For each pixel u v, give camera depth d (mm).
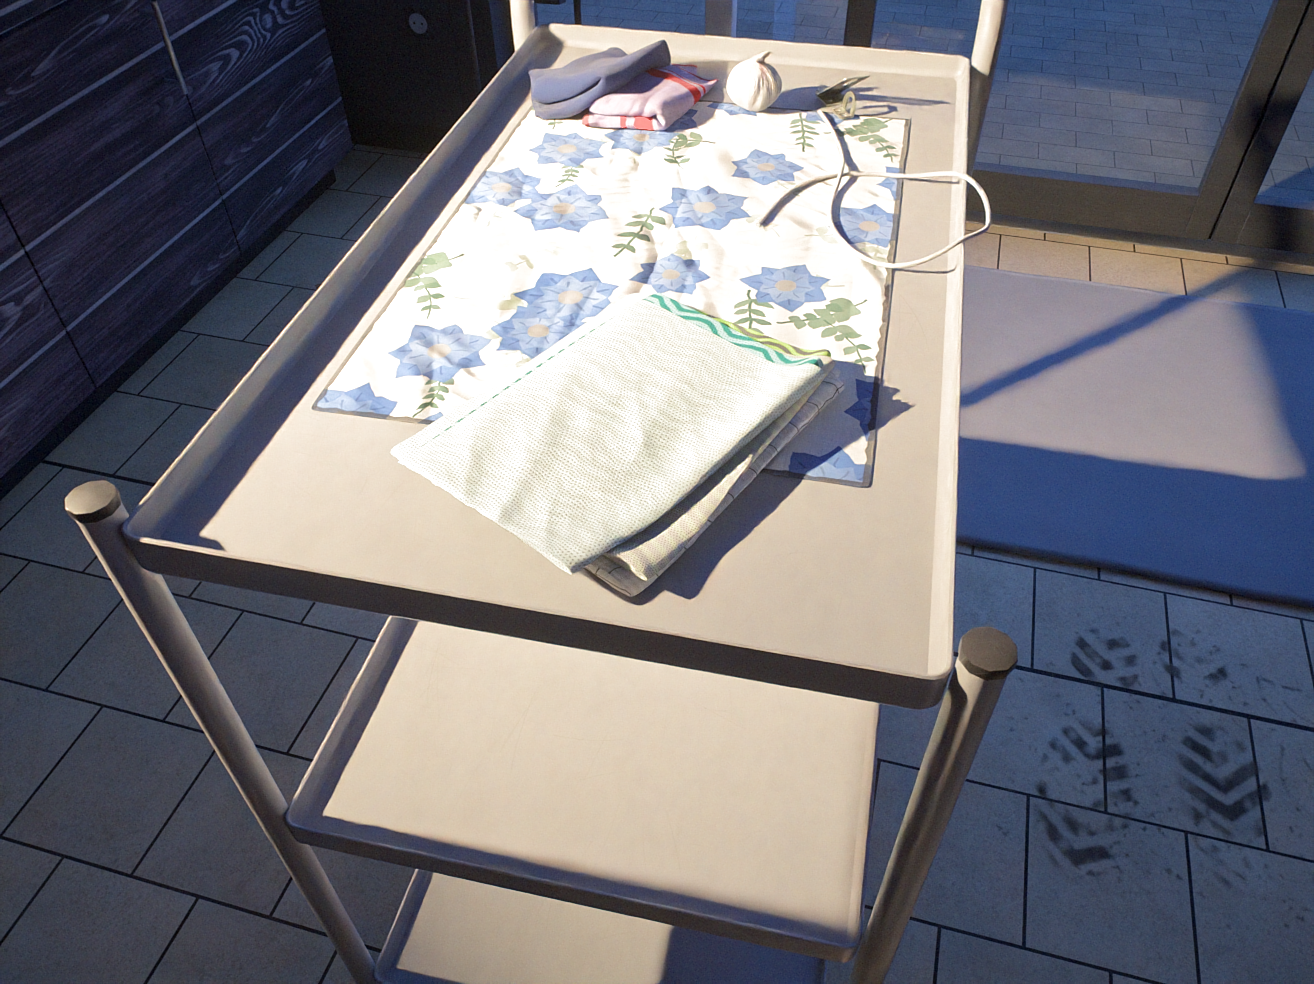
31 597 1688
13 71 1631
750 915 753
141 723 1514
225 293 2324
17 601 1682
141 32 1871
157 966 1264
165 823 1400
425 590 523
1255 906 1307
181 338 2202
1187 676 1560
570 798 821
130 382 2094
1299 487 1845
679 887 768
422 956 1056
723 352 674
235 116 2162
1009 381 2069
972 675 474
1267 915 1299
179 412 2025
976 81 1000
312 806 818
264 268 2398
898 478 607
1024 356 2128
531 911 1088
